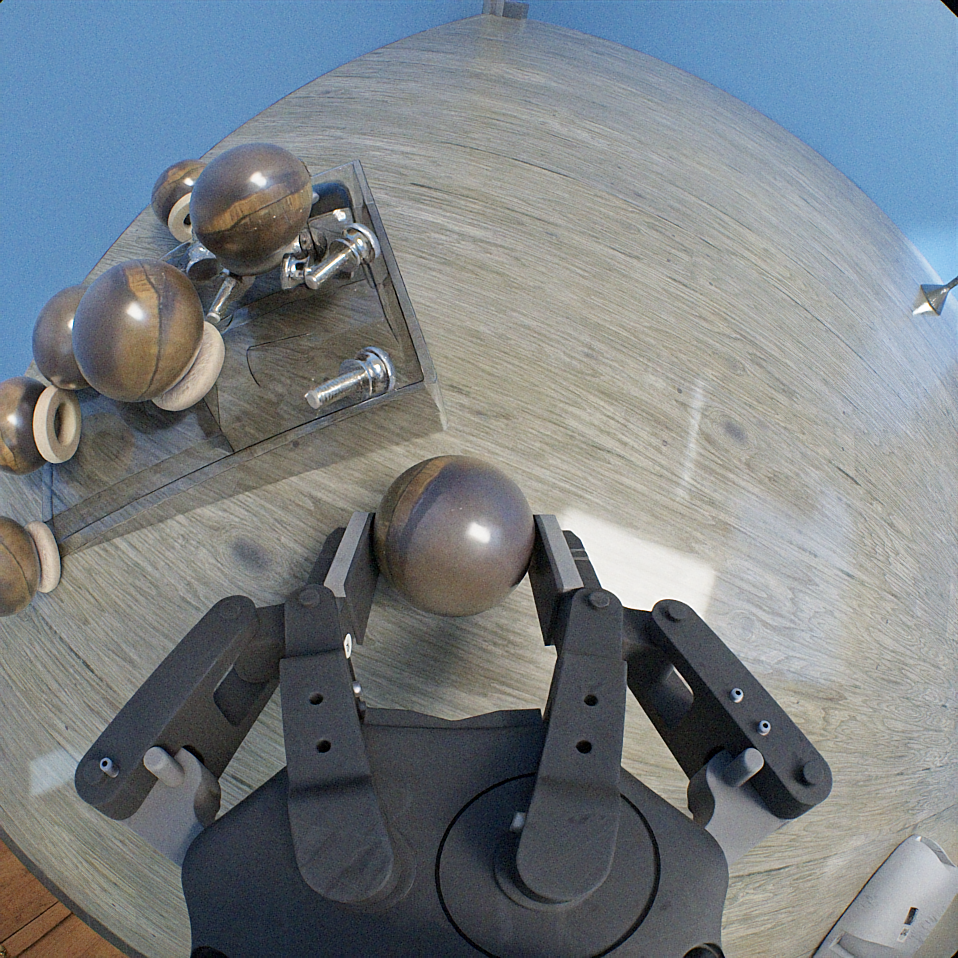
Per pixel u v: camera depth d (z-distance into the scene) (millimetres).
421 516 97
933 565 176
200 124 180
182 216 150
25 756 91
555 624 97
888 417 203
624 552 156
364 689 134
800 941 87
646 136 255
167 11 73
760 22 214
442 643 141
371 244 132
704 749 59
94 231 154
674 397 177
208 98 167
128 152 140
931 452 206
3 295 106
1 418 85
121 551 134
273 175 93
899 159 262
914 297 288
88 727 109
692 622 77
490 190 204
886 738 138
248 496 147
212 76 153
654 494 163
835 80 226
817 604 158
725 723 55
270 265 137
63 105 68
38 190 93
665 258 203
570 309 183
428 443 159
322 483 151
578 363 175
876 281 264
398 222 190
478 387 167
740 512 166
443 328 173
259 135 214
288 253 137
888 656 154
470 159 212
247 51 159
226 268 130
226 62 152
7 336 121
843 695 146
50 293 144
